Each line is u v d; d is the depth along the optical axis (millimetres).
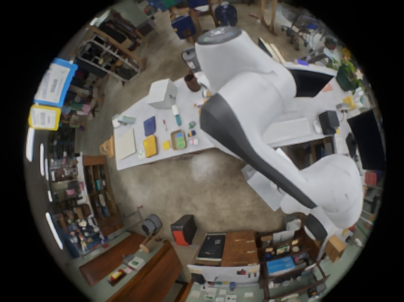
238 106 114
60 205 1988
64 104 1385
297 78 343
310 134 605
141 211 2257
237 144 125
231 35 77
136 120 1105
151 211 2160
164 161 1991
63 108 1440
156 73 2015
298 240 987
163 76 1960
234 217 1697
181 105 946
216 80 162
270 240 1357
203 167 1801
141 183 2187
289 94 111
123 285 638
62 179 2130
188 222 1626
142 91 2128
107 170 2608
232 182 1689
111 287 483
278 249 1032
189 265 980
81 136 3609
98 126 2809
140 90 2148
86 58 790
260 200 1578
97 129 2834
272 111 118
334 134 483
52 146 2451
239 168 1654
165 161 1985
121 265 1086
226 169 1706
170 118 980
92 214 1699
